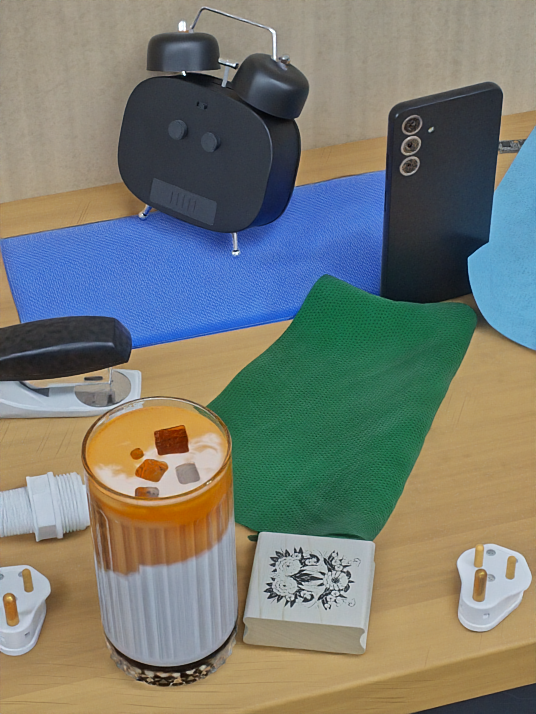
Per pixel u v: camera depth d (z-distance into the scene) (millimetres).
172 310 1165
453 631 954
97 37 1205
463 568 961
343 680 929
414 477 1046
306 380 1110
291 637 934
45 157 1256
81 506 991
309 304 1152
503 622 958
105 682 931
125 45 1216
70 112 1238
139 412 879
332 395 1098
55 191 1278
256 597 938
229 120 1168
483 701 1076
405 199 1097
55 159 1260
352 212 1247
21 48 1194
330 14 1246
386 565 992
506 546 1002
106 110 1245
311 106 1293
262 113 1163
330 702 932
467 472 1048
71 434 1079
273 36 1161
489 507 1026
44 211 1260
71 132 1249
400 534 1010
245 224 1178
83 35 1201
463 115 1072
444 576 985
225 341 1145
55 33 1194
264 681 930
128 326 1153
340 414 1084
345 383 1107
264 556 961
